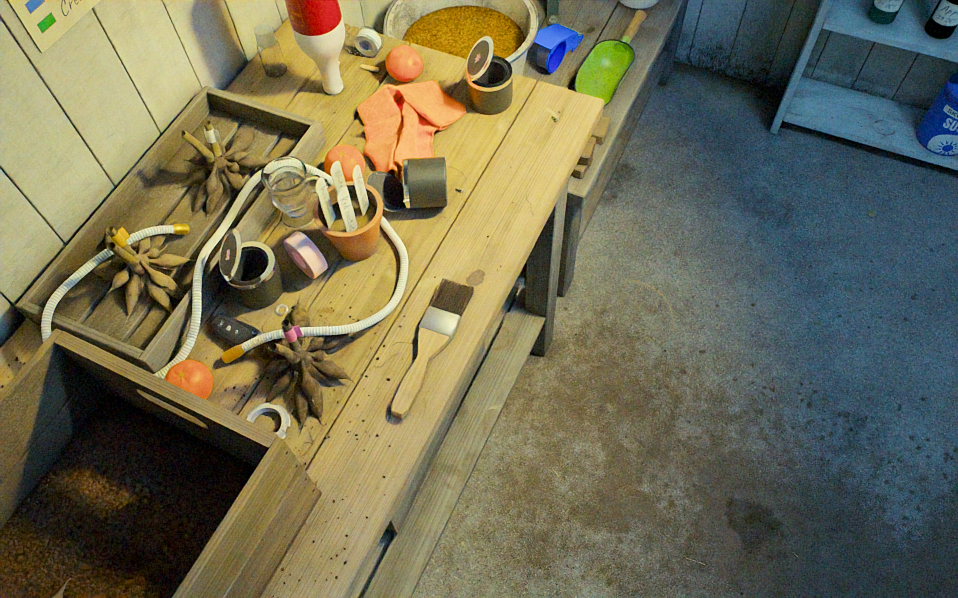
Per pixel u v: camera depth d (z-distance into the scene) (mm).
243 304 1121
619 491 1822
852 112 2301
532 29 1655
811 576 1705
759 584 1701
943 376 1938
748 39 2376
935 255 2124
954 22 1915
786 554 1732
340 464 999
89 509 938
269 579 922
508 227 1184
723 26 2377
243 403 1052
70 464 969
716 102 2455
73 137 1114
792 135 2370
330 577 926
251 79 1377
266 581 916
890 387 1928
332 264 1162
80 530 926
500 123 1297
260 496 813
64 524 931
